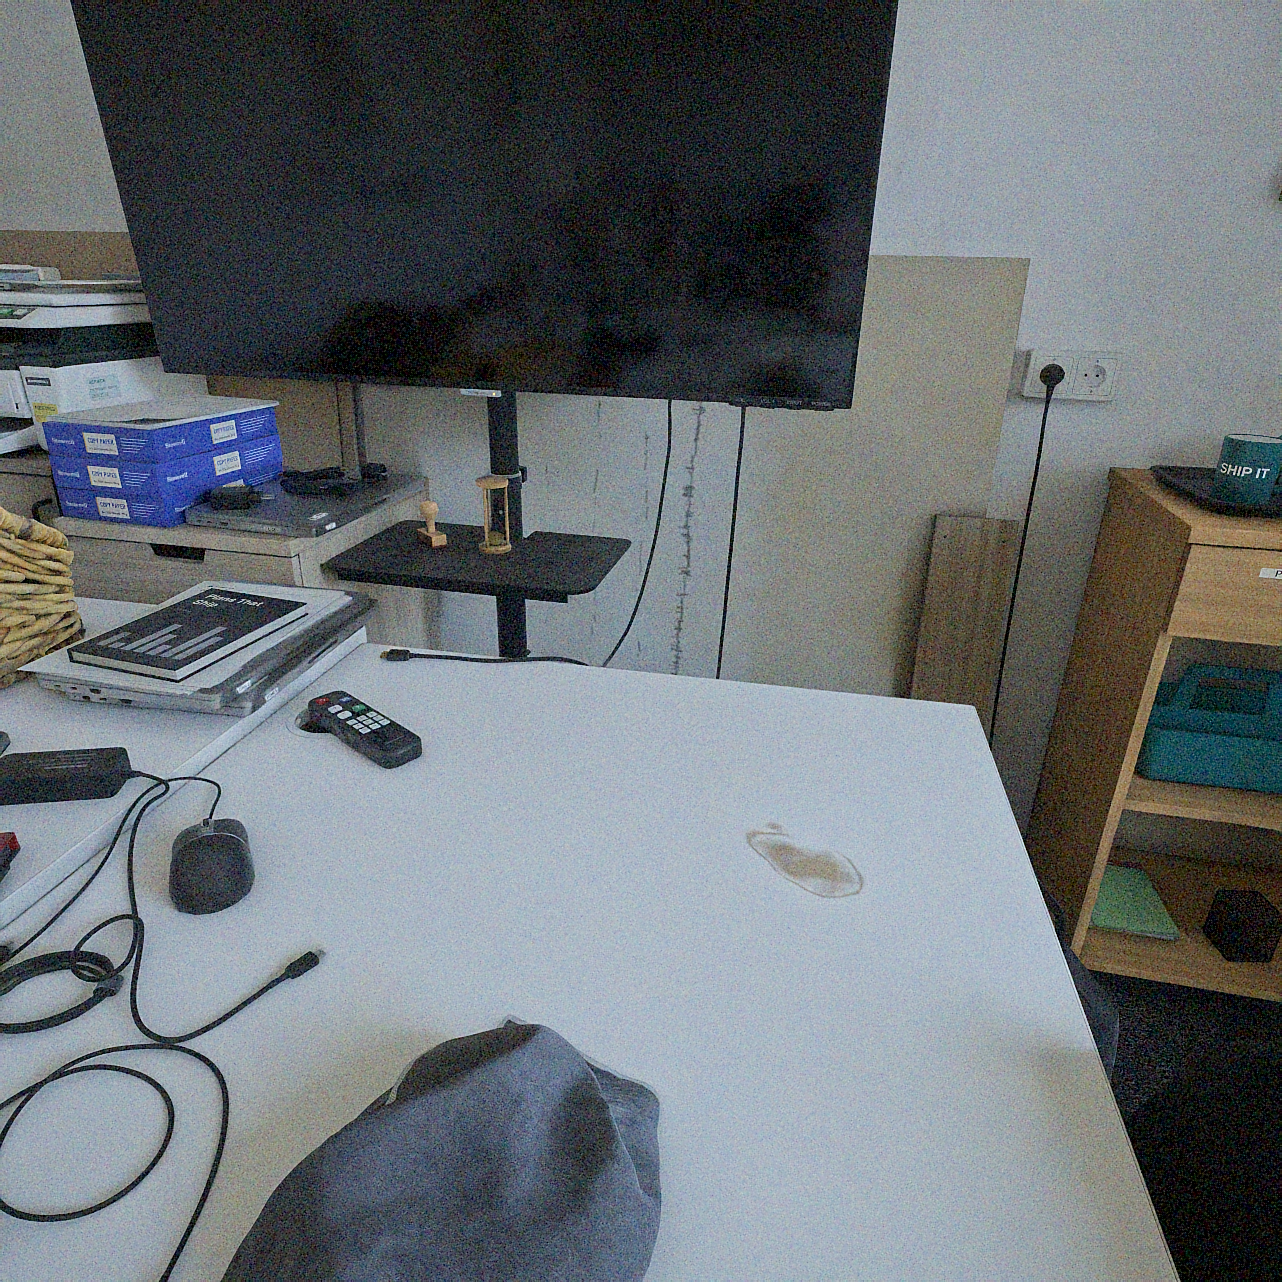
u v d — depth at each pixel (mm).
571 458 1750
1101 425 1539
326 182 1270
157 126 1289
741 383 1269
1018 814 1871
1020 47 1357
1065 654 1713
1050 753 1751
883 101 1072
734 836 766
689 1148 492
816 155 1114
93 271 1847
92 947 625
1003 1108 520
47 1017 558
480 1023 570
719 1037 564
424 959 622
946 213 1466
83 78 1708
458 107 1184
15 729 878
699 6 1069
